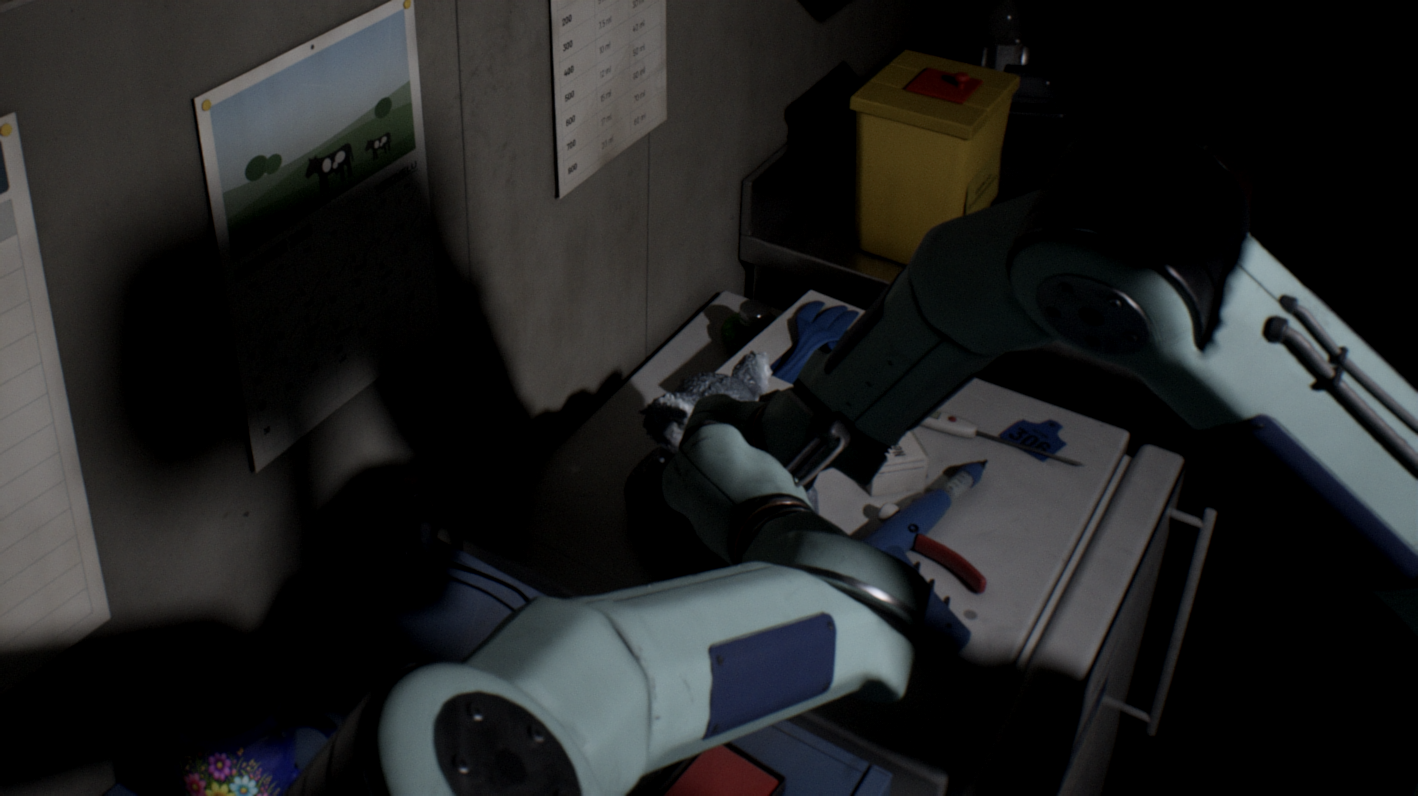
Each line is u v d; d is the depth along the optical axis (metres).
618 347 1.619
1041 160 1.963
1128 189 0.667
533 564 1.363
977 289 0.750
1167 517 1.435
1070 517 1.385
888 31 2.099
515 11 1.290
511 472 1.486
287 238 1.100
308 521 1.217
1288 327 0.651
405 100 1.181
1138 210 0.657
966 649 1.239
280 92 1.056
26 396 0.924
